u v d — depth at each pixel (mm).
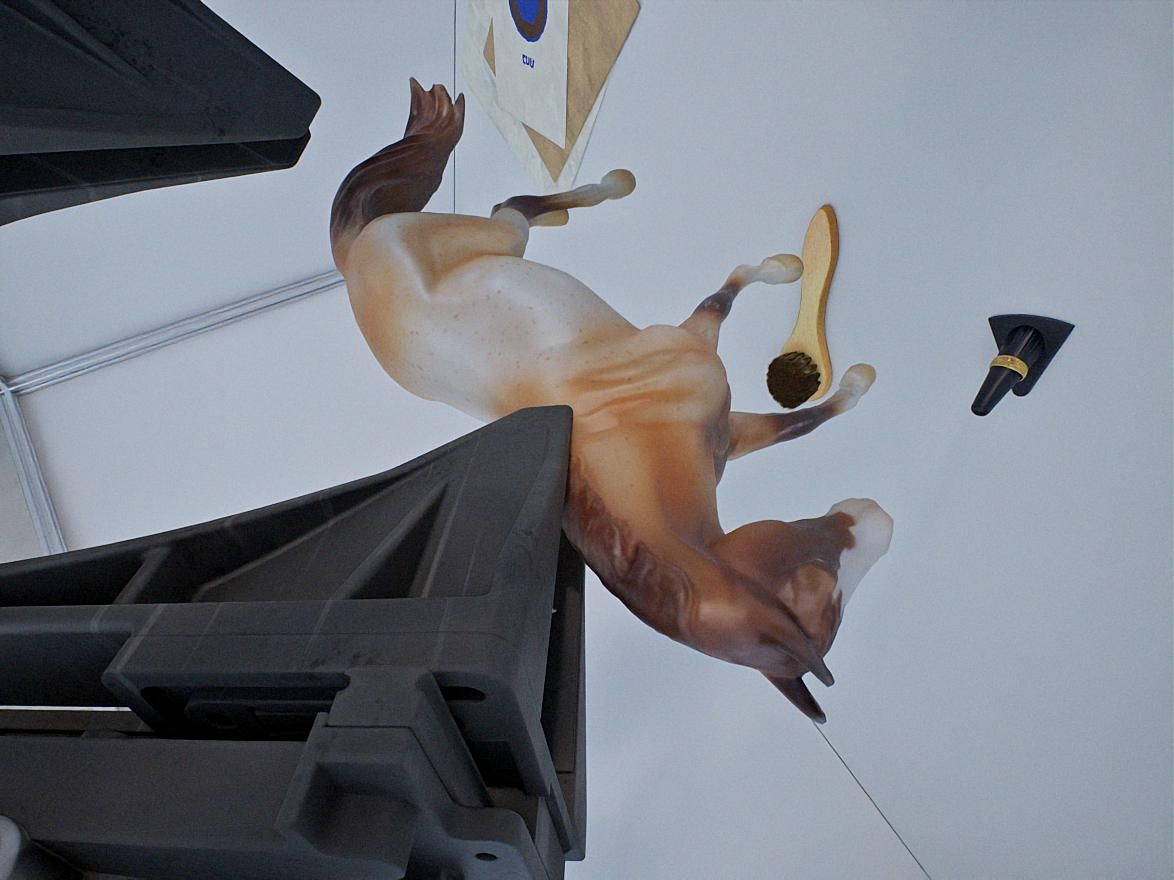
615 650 796
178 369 887
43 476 780
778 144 469
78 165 135
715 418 157
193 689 74
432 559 103
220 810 58
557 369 153
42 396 833
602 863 678
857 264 458
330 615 72
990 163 356
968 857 645
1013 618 475
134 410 846
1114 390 353
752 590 108
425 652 67
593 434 142
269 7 651
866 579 596
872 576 587
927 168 387
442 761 62
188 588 100
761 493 677
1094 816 488
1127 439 357
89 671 82
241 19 645
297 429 873
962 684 549
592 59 596
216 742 63
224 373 896
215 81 134
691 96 519
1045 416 391
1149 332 327
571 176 713
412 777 55
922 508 504
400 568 94
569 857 115
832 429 550
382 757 54
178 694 75
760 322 568
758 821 724
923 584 538
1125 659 414
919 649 576
